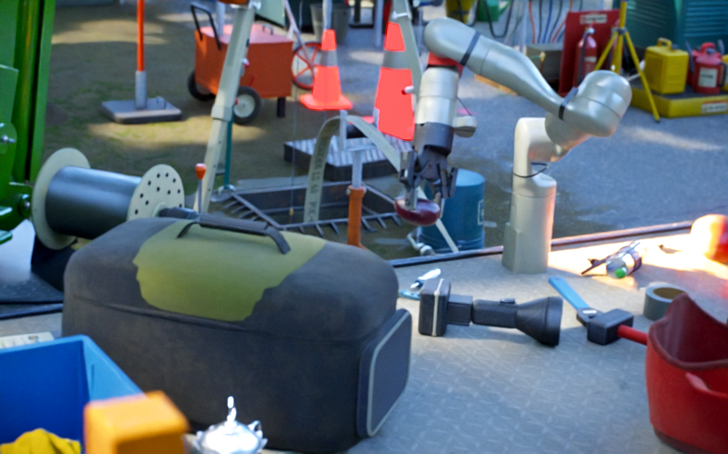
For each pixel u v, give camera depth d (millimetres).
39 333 2555
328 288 2117
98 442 895
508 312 2628
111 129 7738
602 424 2333
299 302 2094
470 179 6066
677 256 3169
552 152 2927
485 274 2991
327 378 2115
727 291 2969
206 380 2163
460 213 6011
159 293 2149
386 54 7799
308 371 2114
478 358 2566
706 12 9226
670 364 2189
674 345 2336
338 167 6952
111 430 877
